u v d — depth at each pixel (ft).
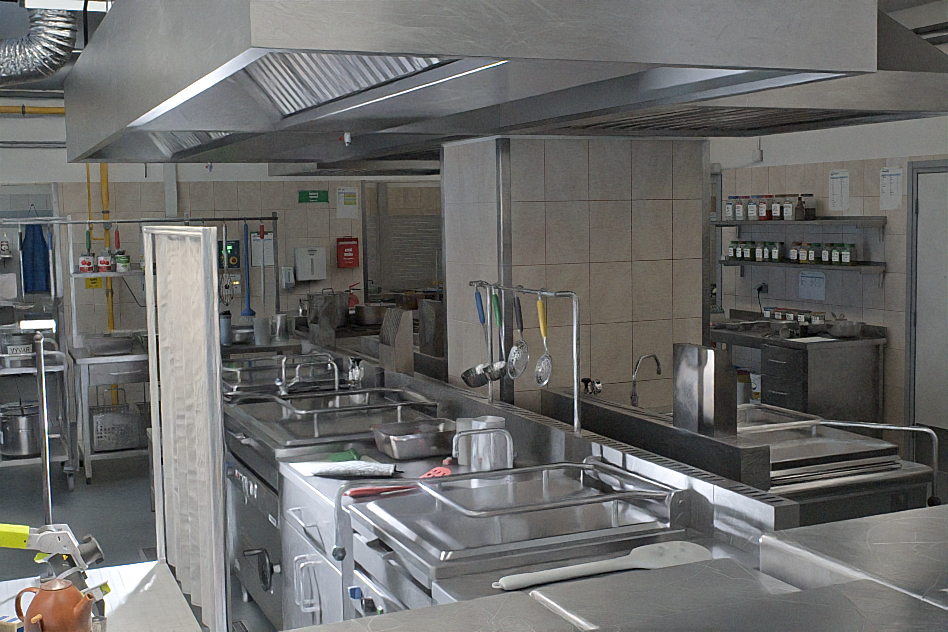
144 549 20.453
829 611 1.489
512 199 15.809
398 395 17.260
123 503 23.780
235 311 34.282
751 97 11.684
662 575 1.802
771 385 26.440
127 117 12.440
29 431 24.672
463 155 16.870
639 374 16.835
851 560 1.701
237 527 16.888
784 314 29.580
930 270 24.990
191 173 33.489
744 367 31.249
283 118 13.513
